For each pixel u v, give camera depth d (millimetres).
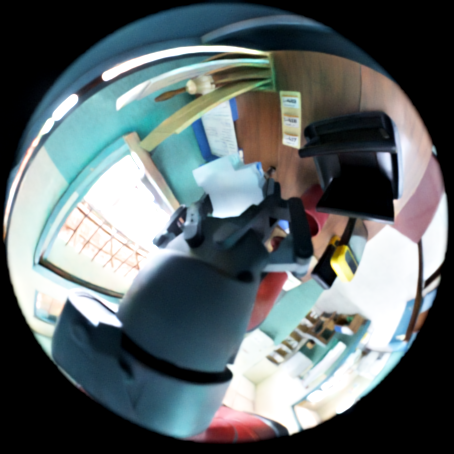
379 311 749
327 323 1824
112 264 1844
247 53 86
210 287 50
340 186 172
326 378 641
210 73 141
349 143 81
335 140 102
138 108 246
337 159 170
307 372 1145
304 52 58
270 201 107
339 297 1579
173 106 312
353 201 133
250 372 2089
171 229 132
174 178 491
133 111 242
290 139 227
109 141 248
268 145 293
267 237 114
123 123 246
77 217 1453
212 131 383
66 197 192
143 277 52
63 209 215
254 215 92
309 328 2498
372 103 50
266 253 76
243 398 1068
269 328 1231
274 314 1318
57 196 181
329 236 318
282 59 95
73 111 96
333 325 1671
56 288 220
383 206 89
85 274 385
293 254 69
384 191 98
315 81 99
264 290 431
